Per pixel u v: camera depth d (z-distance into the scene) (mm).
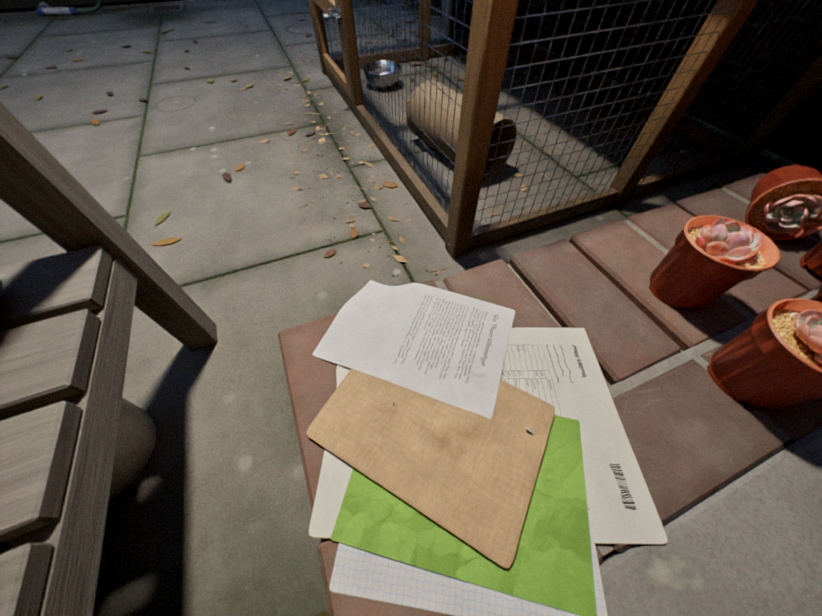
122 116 1077
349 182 842
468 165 499
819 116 808
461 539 256
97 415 270
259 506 406
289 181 845
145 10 1930
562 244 465
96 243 352
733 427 308
